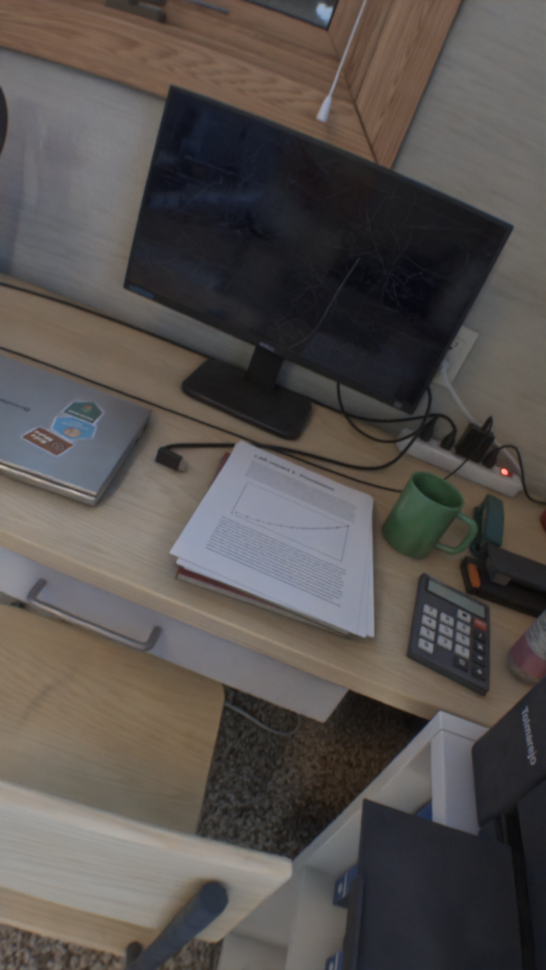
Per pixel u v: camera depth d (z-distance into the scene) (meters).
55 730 0.703
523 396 1.019
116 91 0.872
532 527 0.984
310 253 0.829
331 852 0.684
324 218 0.799
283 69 0.815
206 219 0.838
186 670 0.846
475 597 0.756
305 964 0.618
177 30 0.808
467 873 0.364
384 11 0.749
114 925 0.553
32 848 0.328
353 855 0.679
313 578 0.630
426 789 0.574
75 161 0.944
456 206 0.750
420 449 1.027
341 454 0.949
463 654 0.632
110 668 0.804
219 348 1.081
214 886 0.321
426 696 0.584
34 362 0.839
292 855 1.108
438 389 1.043
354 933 0.301
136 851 0.311
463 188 0.861
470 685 0.611
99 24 0.805
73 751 0.690
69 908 0.550
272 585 0.598
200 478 0.752
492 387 1.022
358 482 0.893
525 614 0.765
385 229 0.788
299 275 0.849
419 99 0.793
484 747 0.478
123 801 0.663
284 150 0.764
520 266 0.905
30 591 0.595
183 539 0.606
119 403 0.785
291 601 0.589
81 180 0.960
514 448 0.985
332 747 1.348
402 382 0.895
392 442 1.000
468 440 1.009
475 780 0.469
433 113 0.813
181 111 0.766
